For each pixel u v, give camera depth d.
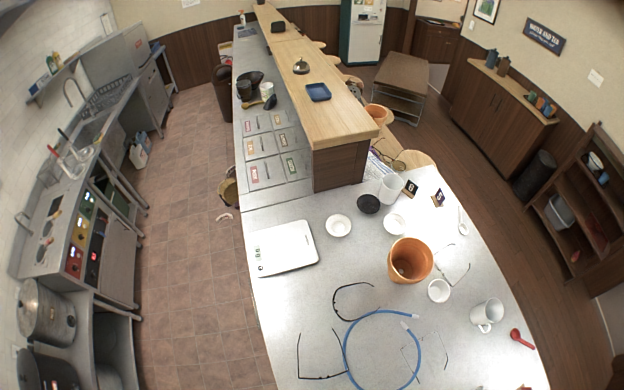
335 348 0.588
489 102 1.985
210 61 3.050
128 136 2.263
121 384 0.775
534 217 1.814
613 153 0.787
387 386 0.509
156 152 2.316
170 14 2.238
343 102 0.857
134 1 1.825
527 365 0.465
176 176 2.090
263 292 0.690
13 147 0.595
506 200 1.950
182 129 2.559
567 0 0.825
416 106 2.581
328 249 0.788
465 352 0.547
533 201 1.693
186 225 1.762
